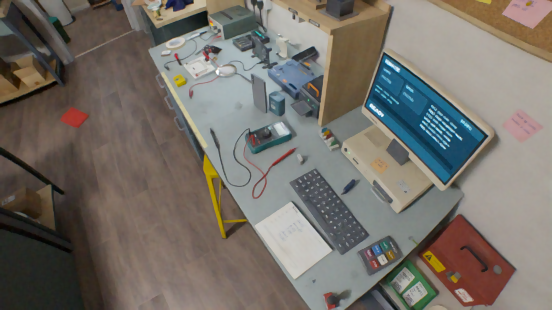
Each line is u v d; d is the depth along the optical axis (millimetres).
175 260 1477
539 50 468
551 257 646
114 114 2223
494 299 687
